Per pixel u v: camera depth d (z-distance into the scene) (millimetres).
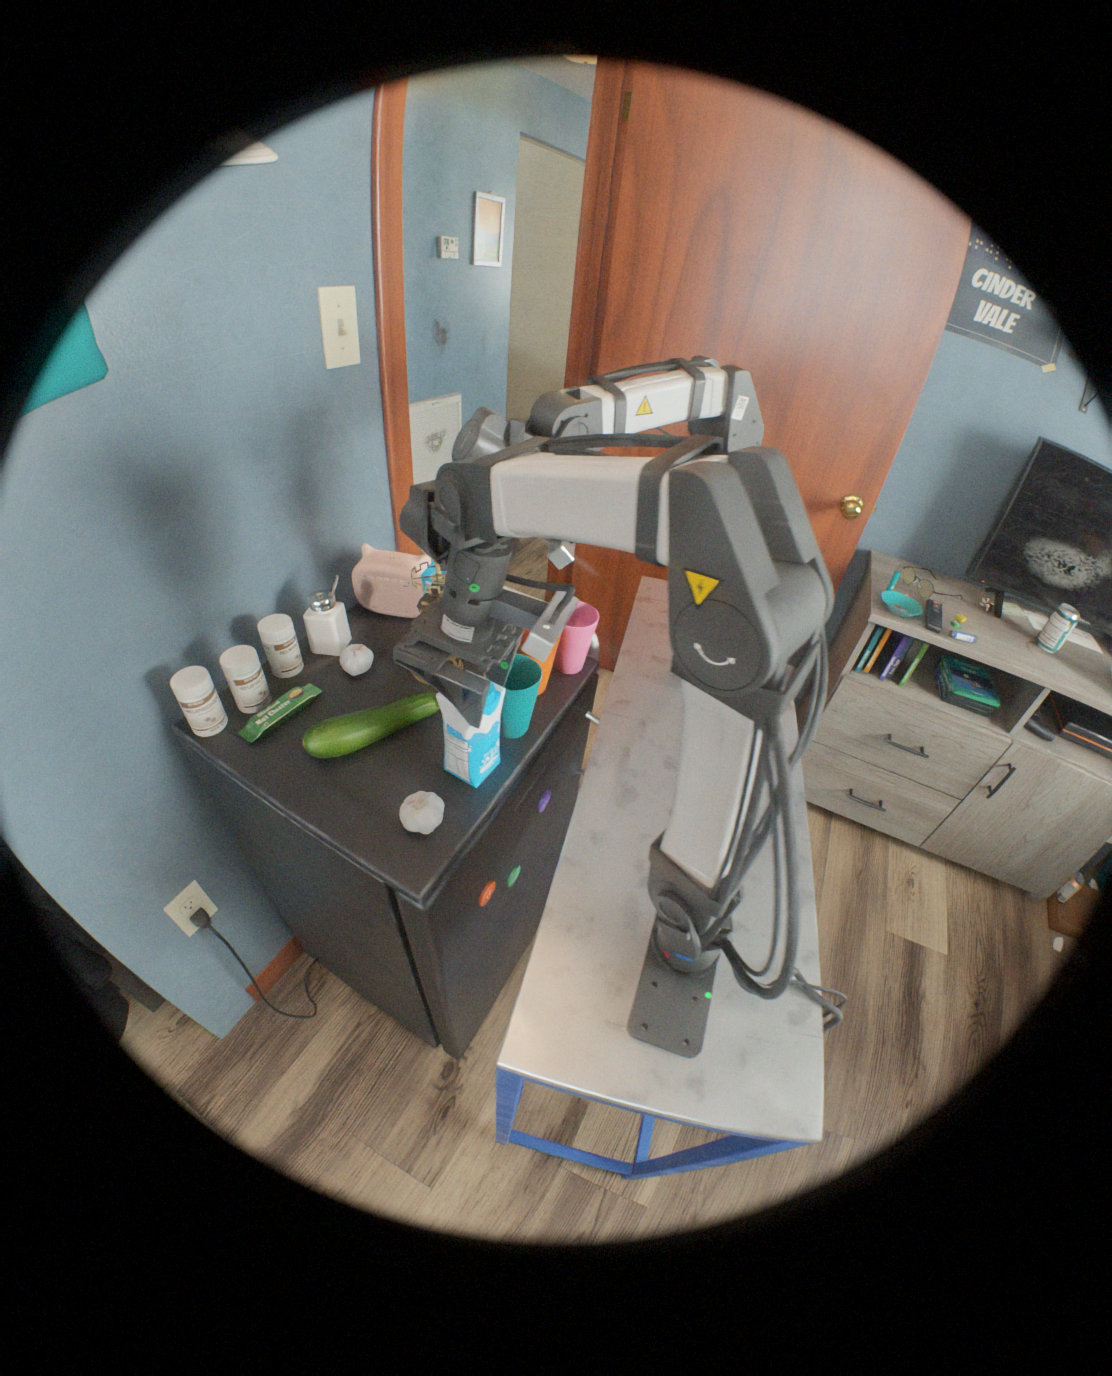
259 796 620
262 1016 1072
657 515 283
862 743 1451
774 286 1217
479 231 2376
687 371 607
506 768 678
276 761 648
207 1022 955
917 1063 1085
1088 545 1150
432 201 2057
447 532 430
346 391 782
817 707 360
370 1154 890
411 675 802
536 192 3348
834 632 1773
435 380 2560
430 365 2485
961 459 1324
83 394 457
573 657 810
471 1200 844
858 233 1066
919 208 965
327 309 686
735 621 262
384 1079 1013
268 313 615
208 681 634
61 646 529
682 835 393
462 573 466
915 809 1475
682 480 251
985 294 1086
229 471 658
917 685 1379
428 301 2299
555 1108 1006
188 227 471
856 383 1249
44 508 463
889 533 1523
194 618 687
